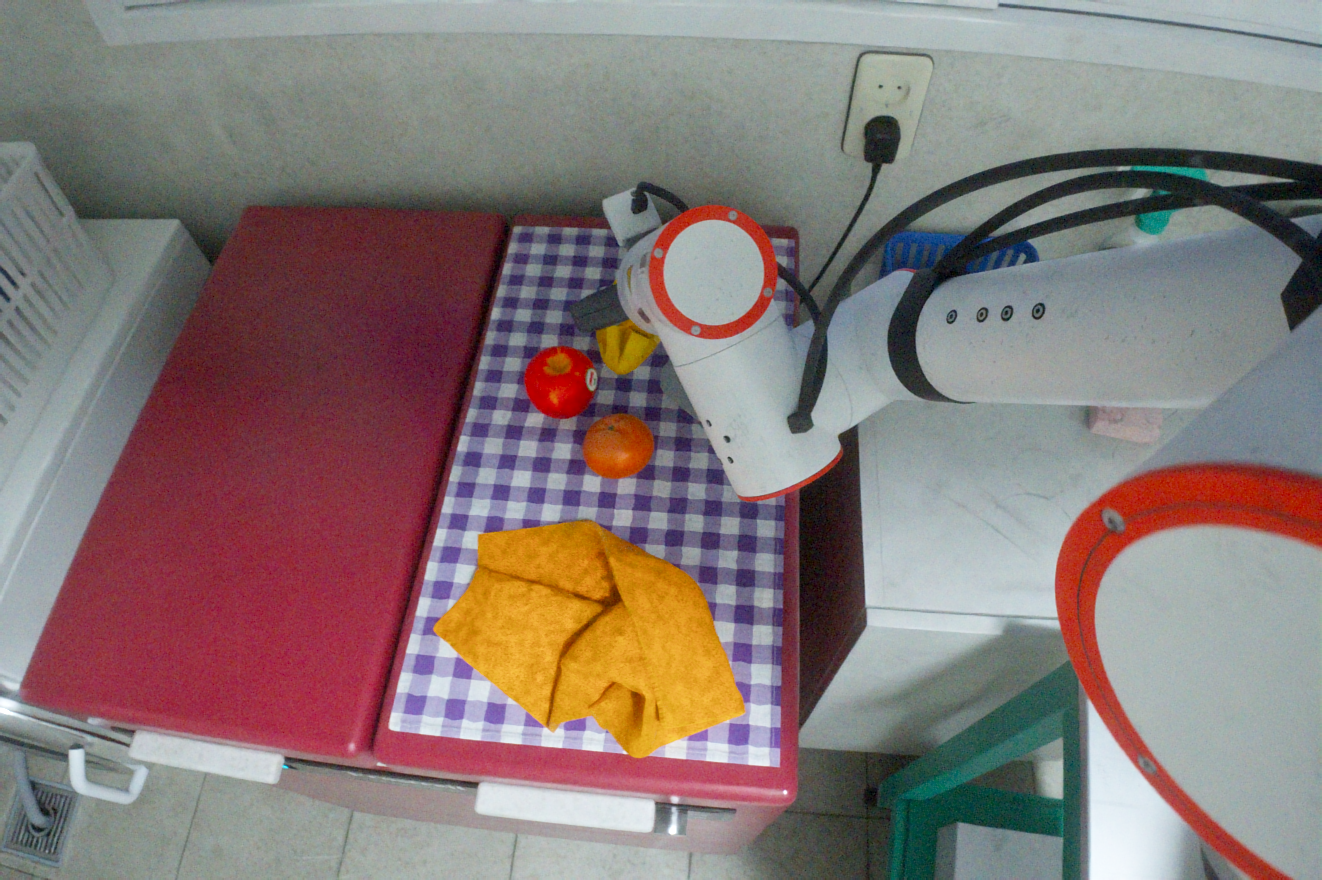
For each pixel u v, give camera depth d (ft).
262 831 4.348
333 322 2.657
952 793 3.748
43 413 2.569
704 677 1.966
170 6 2.534
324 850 4.298
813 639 3.639
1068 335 1.162
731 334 1.557
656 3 2.398
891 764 4.499
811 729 3.883
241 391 2.514
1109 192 2.838
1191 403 1.049
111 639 2.074
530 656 2.009
